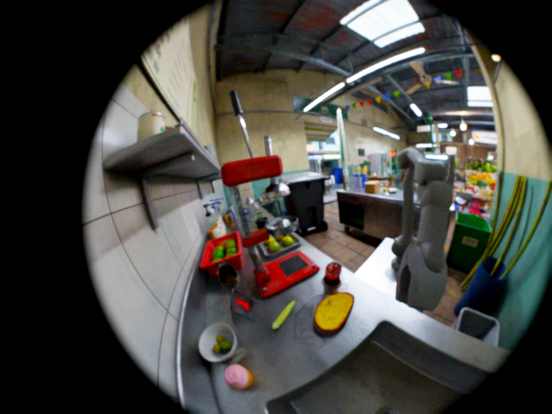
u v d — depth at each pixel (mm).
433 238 196
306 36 1284
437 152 4370
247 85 2102
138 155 83
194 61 288
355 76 1227
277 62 2005
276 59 1867
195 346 129
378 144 5676
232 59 1268
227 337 206
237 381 90
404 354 213
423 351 160
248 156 2715
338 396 150
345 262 1690
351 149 4643
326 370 158
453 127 5252
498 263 385
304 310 324
